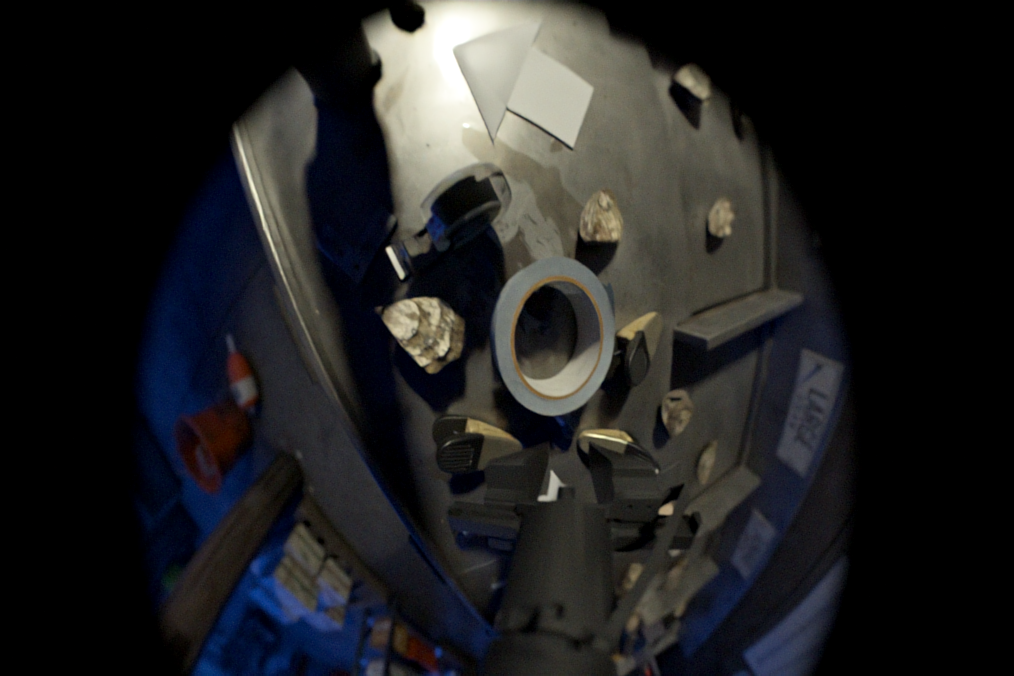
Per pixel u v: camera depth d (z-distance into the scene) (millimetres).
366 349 191
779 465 262
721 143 114
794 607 236
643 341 182
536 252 174
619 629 66
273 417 1005
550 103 110
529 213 158
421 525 286
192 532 1258
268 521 857
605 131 122
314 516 1257
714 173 136
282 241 128
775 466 272
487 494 151
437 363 174
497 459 149
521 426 247
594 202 140
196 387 775
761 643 332
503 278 181
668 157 127
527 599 77
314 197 120
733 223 162
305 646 2408
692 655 731
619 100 105
